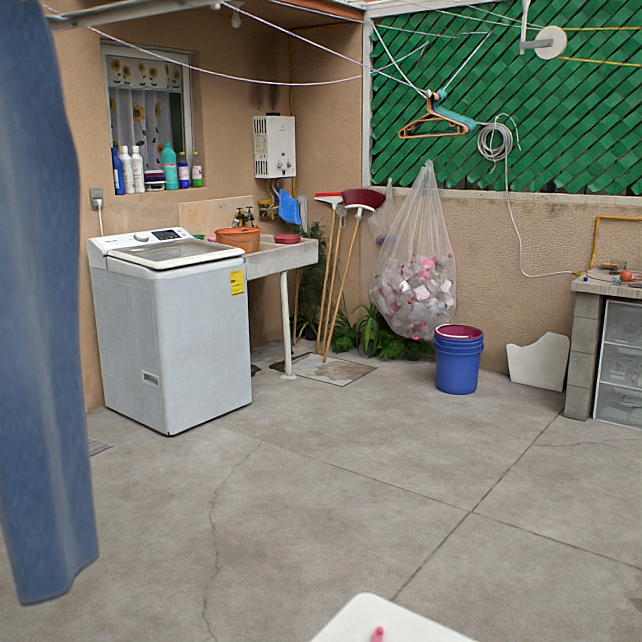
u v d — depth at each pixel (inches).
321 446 131.58
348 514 107.67
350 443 132.75
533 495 112.82
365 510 108.78
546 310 160.47
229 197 176.40
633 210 143.60
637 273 141.70
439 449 129.81
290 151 186.19
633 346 134.13
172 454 128.86
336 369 175.52
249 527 104.34
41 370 39.85
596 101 143.81
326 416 145.78
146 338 131.78
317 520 106.07
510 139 157.20
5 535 39.54
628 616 84.18
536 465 123.10
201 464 124.77
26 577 40.38
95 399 150.90
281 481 118.28
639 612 84.87
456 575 92.40
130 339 136.01
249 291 189.10
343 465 123.84
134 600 88.03
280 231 196.38
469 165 164.65
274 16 167.11
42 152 38.61
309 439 134.70
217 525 104.97
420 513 107.75
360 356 185.70
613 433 136.02
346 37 175.69
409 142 172.92
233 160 175.45
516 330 166.33
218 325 139.14
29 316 38.43
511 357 165.20
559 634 81.26
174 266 127.30
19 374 37.96
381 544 99.63
